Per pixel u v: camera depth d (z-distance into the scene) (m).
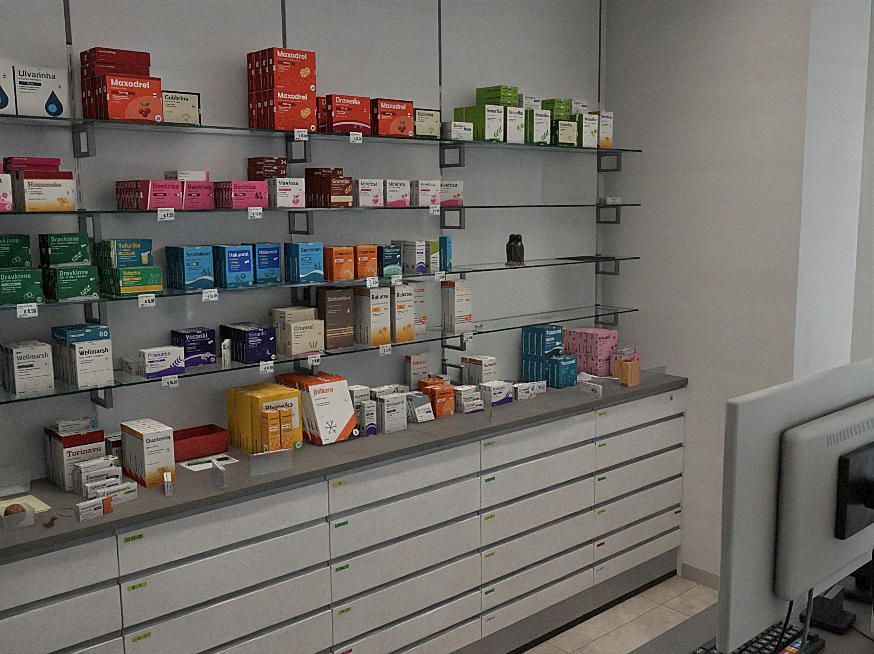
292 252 2.737
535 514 3.213
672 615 3.560
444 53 3.309
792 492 1.090
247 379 2.886
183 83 2.635
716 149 3.578
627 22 3.841
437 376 3.298
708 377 3.717
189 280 2.520
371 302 2.928
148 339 2.644
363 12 3.044
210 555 2.345
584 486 3.393
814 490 1.113
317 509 2.550
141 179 2.579
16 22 2.311
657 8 3.719
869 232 4.880
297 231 2.892
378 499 2.701
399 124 2.922
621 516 3.580
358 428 2.864
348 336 2.938
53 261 2.295
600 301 4.103
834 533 1.168
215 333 2.791
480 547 3.056
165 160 2.622
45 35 2.362
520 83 3.598
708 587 3.815
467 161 3.445
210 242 2.747
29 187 2.168
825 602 1.542
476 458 2.974
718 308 3.647
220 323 2.799
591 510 3.458
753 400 1.044
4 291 2.162
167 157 2.626
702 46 3.577
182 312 2.709
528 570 3.220
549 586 3.329
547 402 3.349
